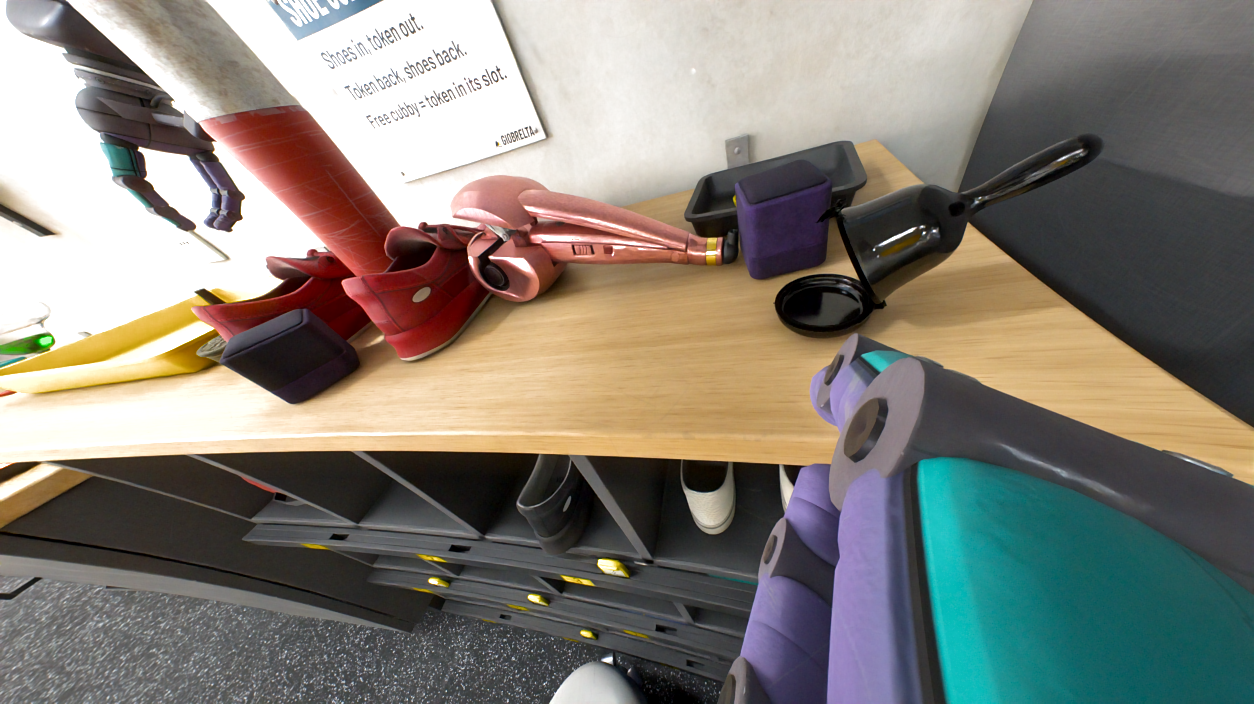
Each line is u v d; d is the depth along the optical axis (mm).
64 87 625
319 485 582
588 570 470
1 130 711
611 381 230
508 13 412
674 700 852
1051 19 310
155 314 635
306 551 845
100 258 905
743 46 384
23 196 812
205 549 727
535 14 407
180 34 283
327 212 344
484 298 388
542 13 405
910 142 410
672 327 254
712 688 846
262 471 529
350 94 511
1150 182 244
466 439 242
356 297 299
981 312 185
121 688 1383
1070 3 296
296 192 331
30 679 1541
